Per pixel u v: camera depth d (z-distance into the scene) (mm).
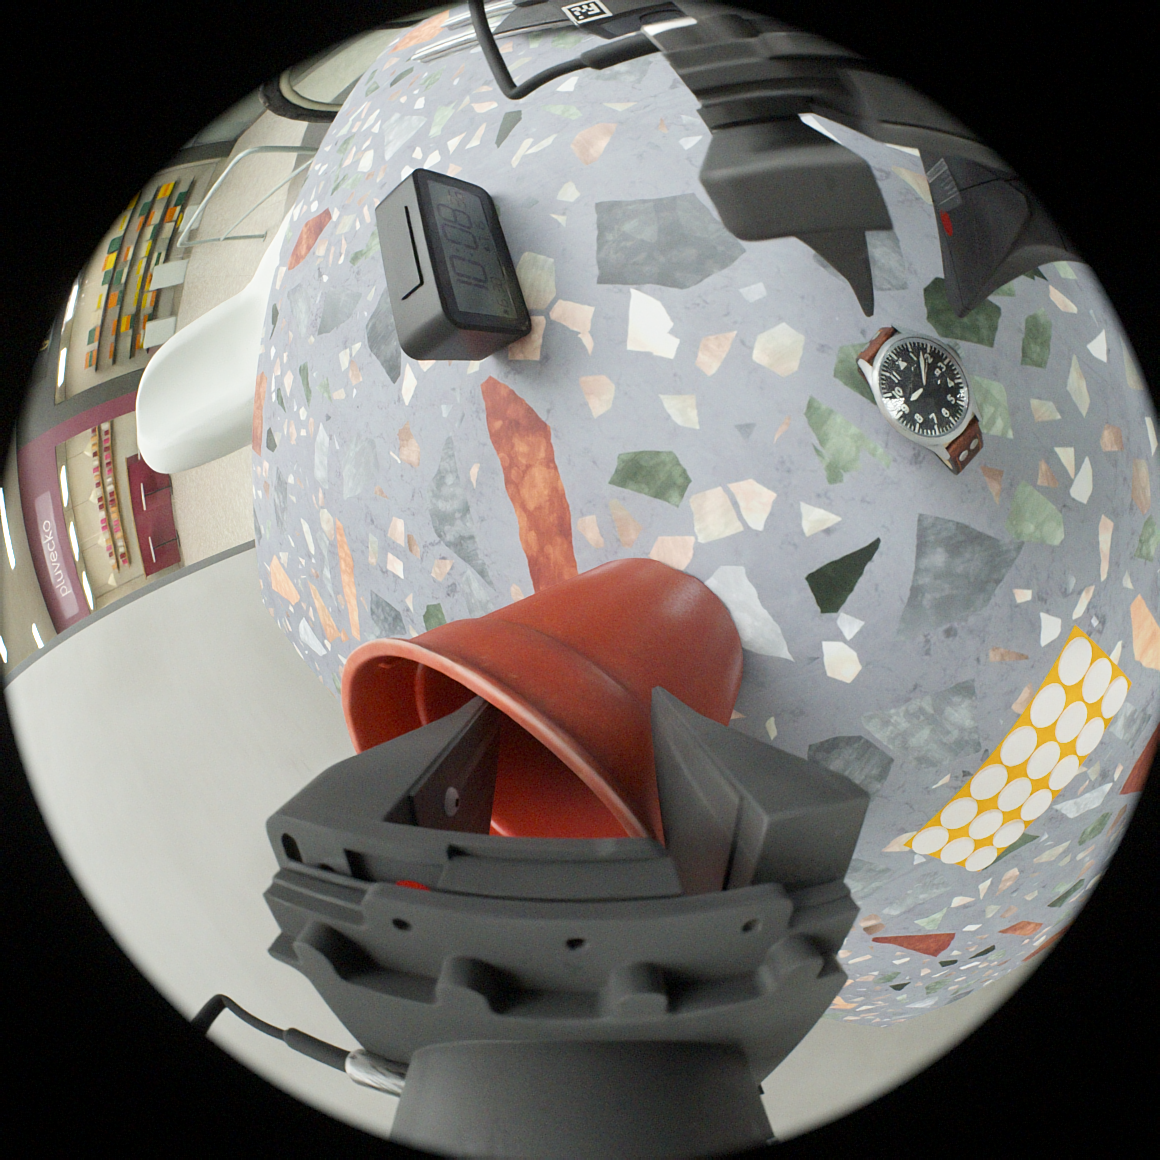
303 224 319
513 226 218
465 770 91
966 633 171
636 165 168
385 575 403
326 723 657
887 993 263
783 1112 189
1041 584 137
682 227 176
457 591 353
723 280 179
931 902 213
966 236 52
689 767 91
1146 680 74
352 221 281
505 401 269
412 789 65
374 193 257
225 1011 161
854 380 167
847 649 212
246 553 878
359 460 369
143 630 574
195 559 5159
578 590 199
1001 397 125
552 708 118
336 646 529
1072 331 76
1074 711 126
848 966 281
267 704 627
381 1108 145
